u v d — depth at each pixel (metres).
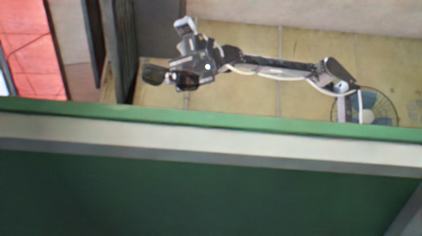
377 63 4.356
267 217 1.586
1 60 2.421
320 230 1.655
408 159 1.270
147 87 3.976
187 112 1.238
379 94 4.212
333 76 2.097
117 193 1.469
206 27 4.310
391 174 1.291
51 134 1.176
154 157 1.226
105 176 1.401
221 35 4.291
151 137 1.206
